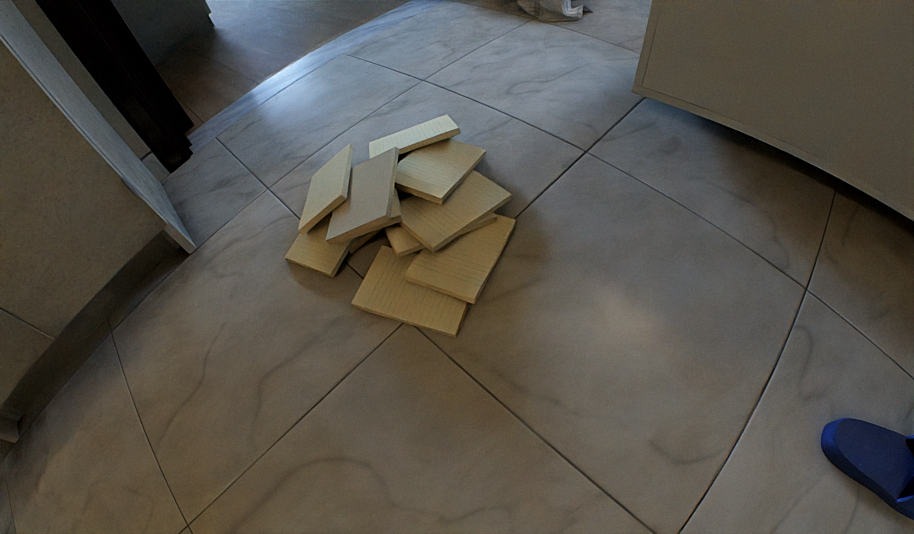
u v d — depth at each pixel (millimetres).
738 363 409
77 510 428
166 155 771
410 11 1044
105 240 491
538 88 730
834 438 312
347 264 575
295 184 689
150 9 1177
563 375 444
